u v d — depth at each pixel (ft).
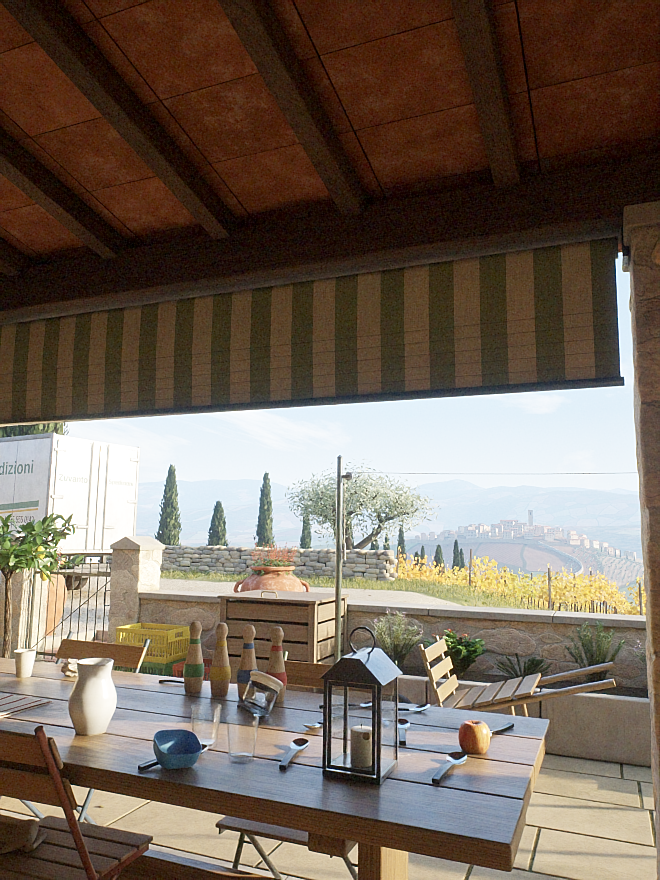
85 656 8.608
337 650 15.043
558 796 10.913
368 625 16.766
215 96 6.922
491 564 79.451
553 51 6.089
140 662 8.248
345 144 7.411
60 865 5.291
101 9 6.075
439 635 16.068
